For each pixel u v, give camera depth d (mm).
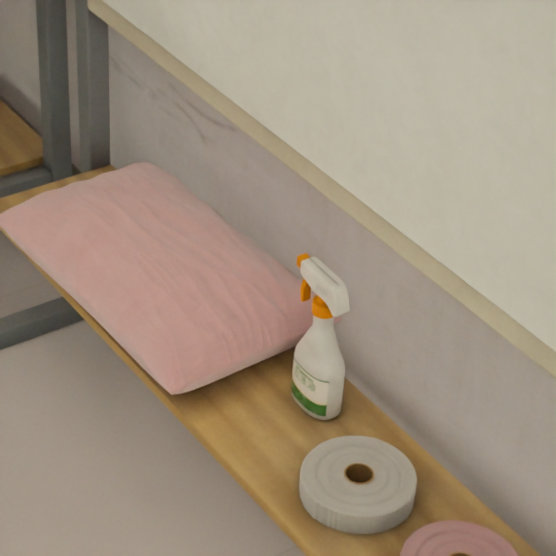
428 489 1947
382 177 1816
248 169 2353
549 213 1581
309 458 1935
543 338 1654
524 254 1636
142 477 2389
